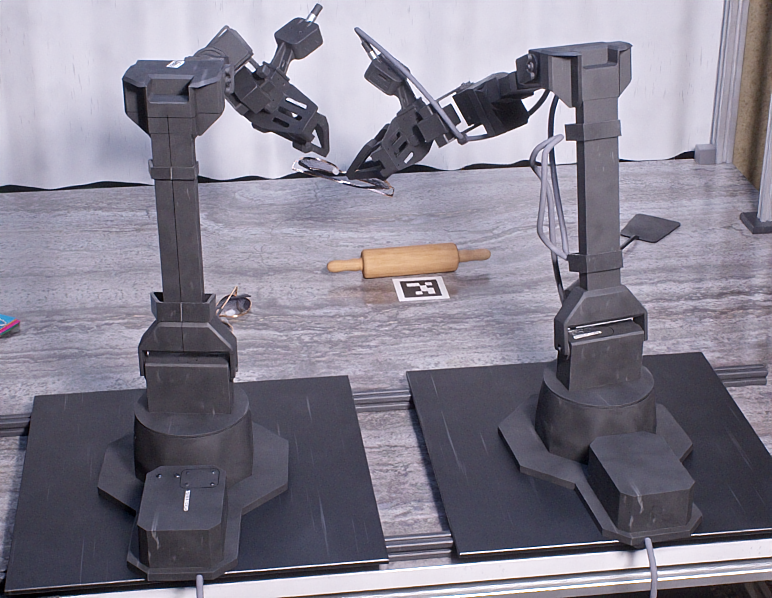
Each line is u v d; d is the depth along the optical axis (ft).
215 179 8.547
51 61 7.750
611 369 5.410
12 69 7.771
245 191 7.996
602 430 5.325
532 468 5.372
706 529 5.088
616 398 5.342
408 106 6.326
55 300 6.833
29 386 6.130
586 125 5.130
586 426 5.330
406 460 5.633
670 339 6.498
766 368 6.268
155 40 7.746
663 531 5.027
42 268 7.137
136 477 5.314
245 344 6.455
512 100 5.841
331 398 5.873
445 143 6.260
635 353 5.417
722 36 8.211
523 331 6.564
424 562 5.065
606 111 5.148
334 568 5.035
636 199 7.901
